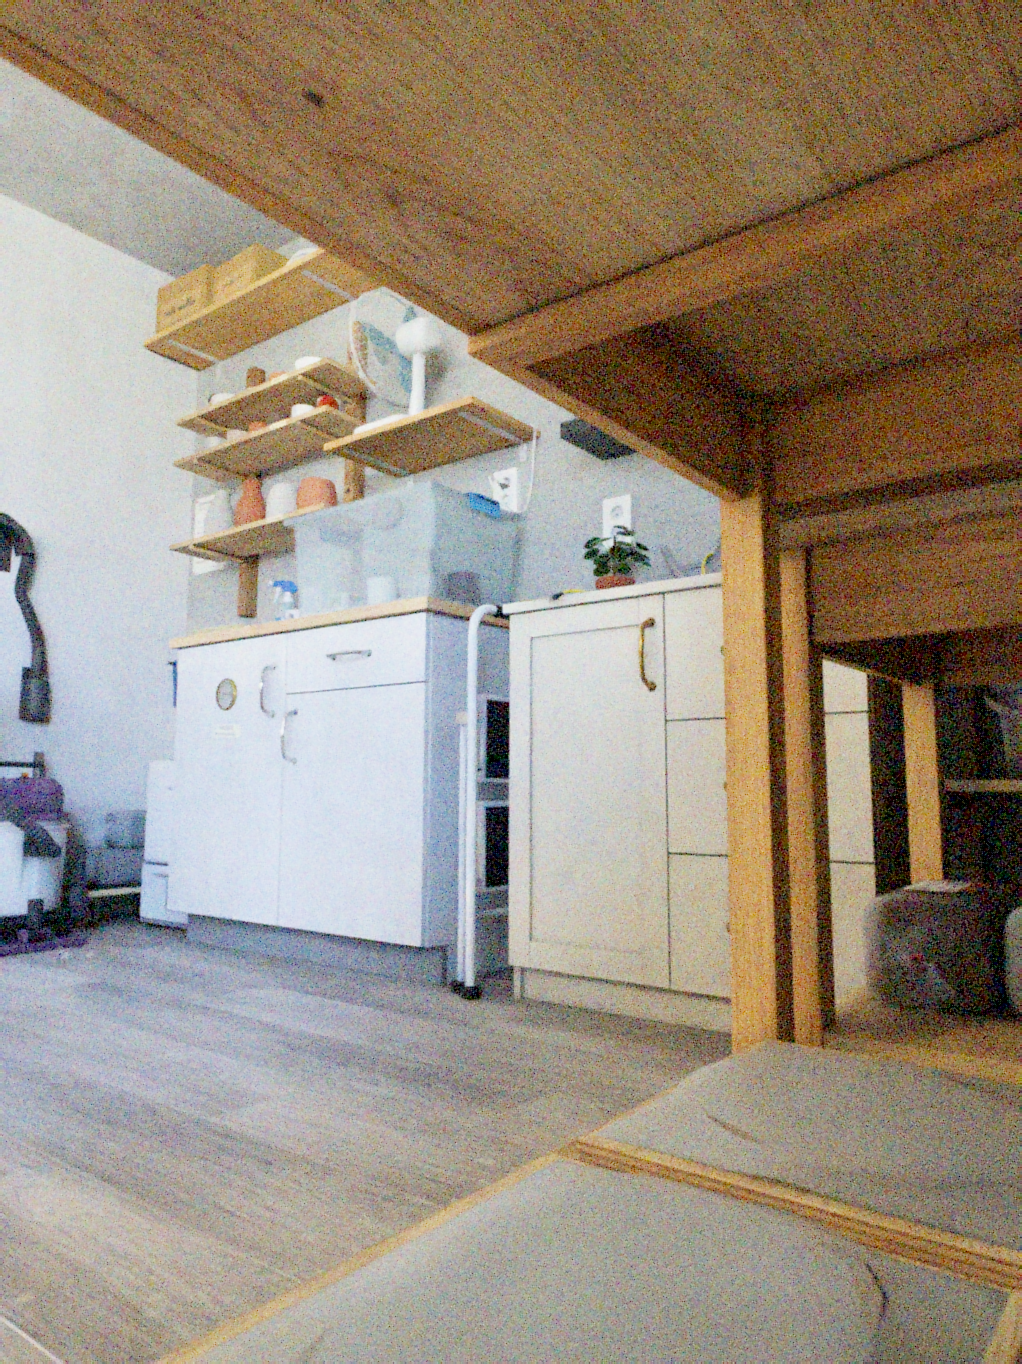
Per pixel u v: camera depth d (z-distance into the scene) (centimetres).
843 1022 97.7
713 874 169.9
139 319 347.7
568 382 67.7
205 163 44.7
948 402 82.7
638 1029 172.0
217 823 254.1
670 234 50.3
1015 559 87.6
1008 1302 41.2
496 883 206.0
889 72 38.9
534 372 64.3
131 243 338.2
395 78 39.3
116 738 329.0
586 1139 60.2
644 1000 179.6
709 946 169.1
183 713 269.1
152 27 36.7
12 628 303.2
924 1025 96.6
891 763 164.0
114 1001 192.8
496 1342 36.9
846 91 40.0
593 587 241.1
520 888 196.3
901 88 39.8
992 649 136.8
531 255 52.4
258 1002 192.4
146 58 38.3
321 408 275.2
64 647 316.5
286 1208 98.4
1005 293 73.3
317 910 226.0
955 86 39.7
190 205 316.0
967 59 38.2
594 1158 59.5
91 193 309.8
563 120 41.8
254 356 344.0
